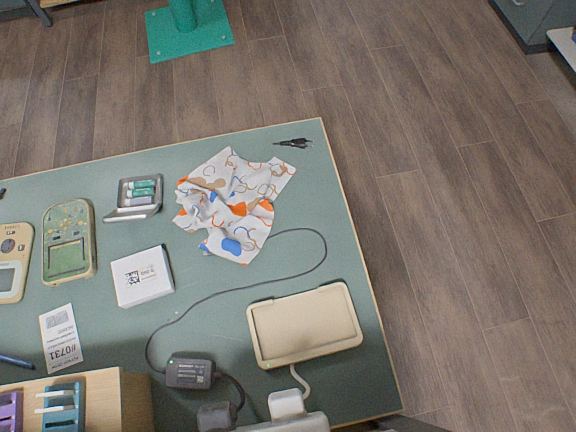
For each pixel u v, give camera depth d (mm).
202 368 509
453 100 1694
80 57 1903
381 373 524
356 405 507
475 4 1998
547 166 1529
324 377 525
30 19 2073
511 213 1441
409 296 1317
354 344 523
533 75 1756
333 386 519
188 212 611
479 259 1365
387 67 1790
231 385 523
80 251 597
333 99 1710
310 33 1909
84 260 591
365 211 1465
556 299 1288
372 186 1511
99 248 620
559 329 1242
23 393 418
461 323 1268
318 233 617
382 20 1944
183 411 509
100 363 539
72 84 1819
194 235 625
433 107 1678
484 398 1159
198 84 1777
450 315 1282
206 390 521
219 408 358
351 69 1789
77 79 1832
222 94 1743
